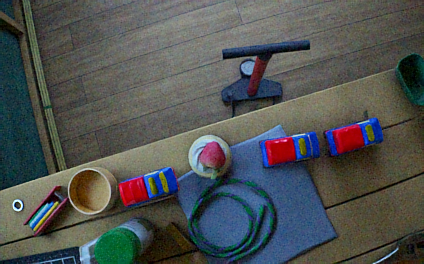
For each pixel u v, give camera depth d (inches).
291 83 64.92
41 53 65.58
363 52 65.29
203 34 65.63
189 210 29.99
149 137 64.34
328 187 30.17
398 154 30.34
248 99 63.99
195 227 29.57
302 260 29.74
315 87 64.85
